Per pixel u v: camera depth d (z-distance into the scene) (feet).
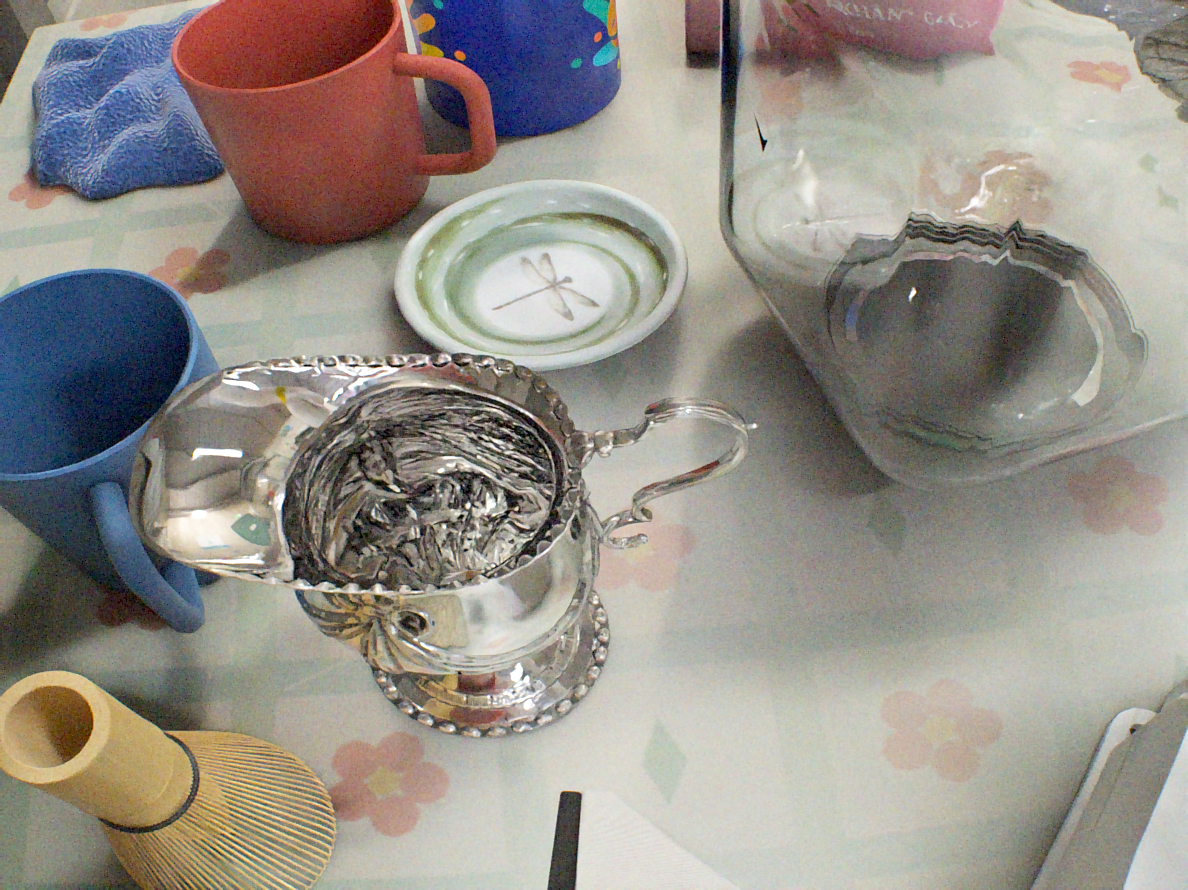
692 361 1.307
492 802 1.021
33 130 1.664
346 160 1.324
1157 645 1.063
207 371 1.010
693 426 1.254
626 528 1.185
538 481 1.002
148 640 1.137
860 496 1.189
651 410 0.783
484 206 1.388
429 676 1.075
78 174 1.541
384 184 1.393
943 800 0.992
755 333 1.326
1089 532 1.144
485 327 1.317
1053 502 1.168
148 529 0.767
